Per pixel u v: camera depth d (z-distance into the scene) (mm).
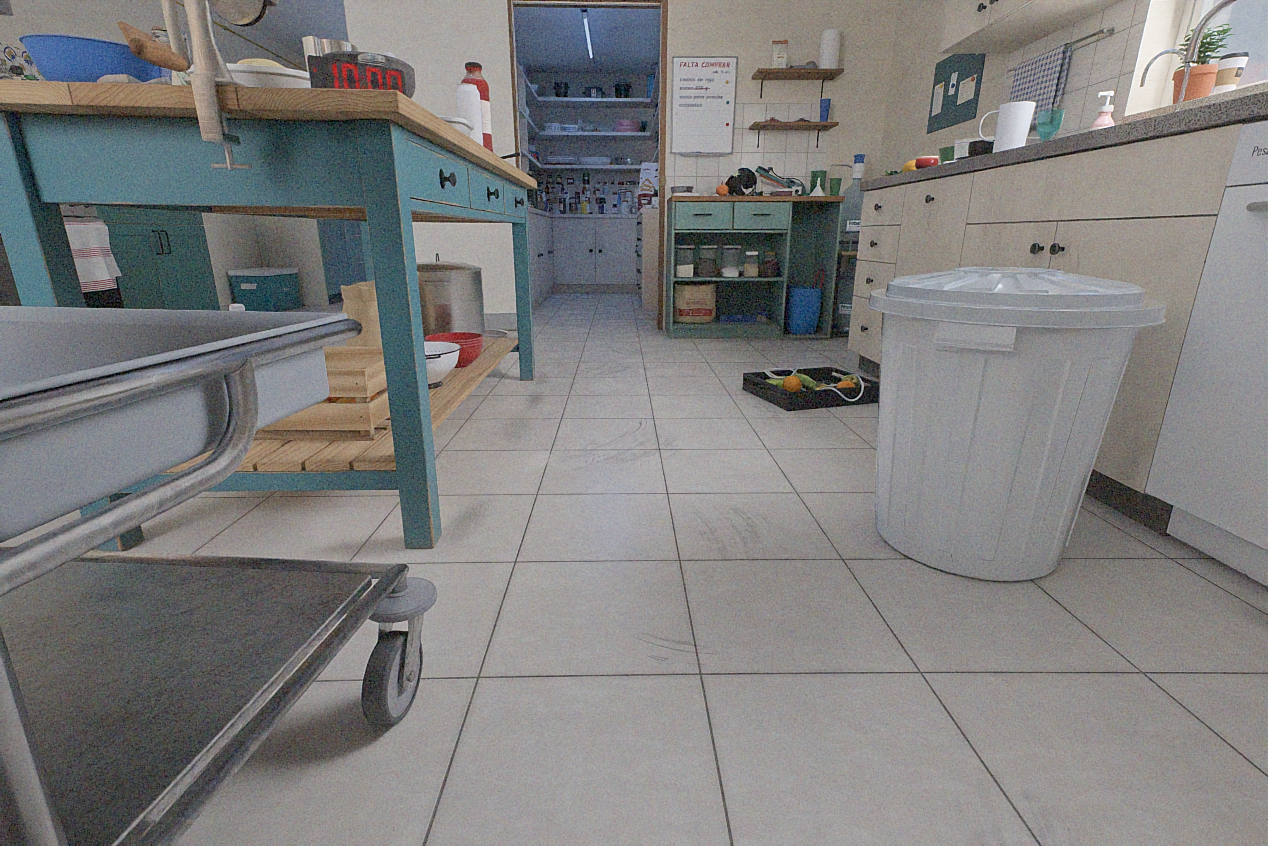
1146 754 832
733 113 4069
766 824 726
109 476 459
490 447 1991
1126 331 1073
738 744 837
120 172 1144
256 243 5638
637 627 1082
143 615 766
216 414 558
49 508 418
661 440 2064
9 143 1108
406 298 1198
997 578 1222
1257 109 1137
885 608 1142
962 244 2113
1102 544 1386
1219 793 779
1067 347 1054
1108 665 1000
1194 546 1351
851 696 925
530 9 5039
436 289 2367
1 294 2796
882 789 773
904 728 867
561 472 1784
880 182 2719
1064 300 1035
